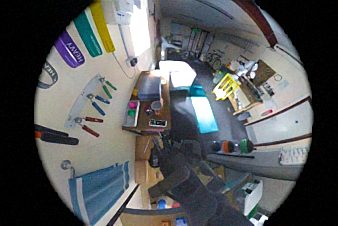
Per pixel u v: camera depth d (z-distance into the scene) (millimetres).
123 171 296
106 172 174
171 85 1289
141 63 774
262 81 934
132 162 532
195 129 1399
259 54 727
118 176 233
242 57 1309
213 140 1338
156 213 165
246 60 1215
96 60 160
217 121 1584
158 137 657
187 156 828
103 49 170
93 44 84
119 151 381
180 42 3399
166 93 610
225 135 1436
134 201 323
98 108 213
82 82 127
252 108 1418
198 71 2718
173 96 1720
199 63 3377
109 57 235
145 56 882
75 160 83
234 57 1630
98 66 185
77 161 90
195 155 614
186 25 2373
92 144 182
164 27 2483
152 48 1248
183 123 1421
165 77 729
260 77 966
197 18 1399
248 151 440
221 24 1156
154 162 168
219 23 1149
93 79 178
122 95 459
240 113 1821
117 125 400
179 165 118
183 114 1520
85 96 153
